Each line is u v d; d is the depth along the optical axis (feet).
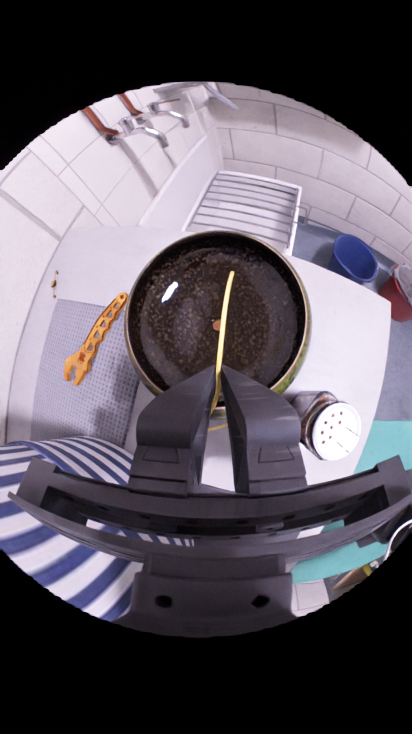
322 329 0.743
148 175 1.511
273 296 0.727
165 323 0.796
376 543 0.779
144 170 1.426
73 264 1.032
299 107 0.888
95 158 0.912
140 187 1.515
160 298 0.793
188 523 0.183
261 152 2.277
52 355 0.967
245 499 0.182
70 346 0.945
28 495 0.165
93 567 0.239
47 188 0.756
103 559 0.278
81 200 1.053
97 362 0.900
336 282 0.749
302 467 0.197
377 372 0.672
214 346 0.759
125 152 1.109
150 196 1.710
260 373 0.705
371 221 2.444
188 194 2.245
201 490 0.745
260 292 0.746
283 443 0.224
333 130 1.050
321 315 0.749
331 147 1.470
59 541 0.238
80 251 1.036
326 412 0.415
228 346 0.750
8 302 0.879
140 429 0.237
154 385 0.608
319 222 3.343
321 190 2.524
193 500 0.185
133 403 0.849
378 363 0.675
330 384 0.714
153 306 0.787
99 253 0.997
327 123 0.956
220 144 2.357
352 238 2.764
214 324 0.801
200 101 1.233
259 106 1.230
